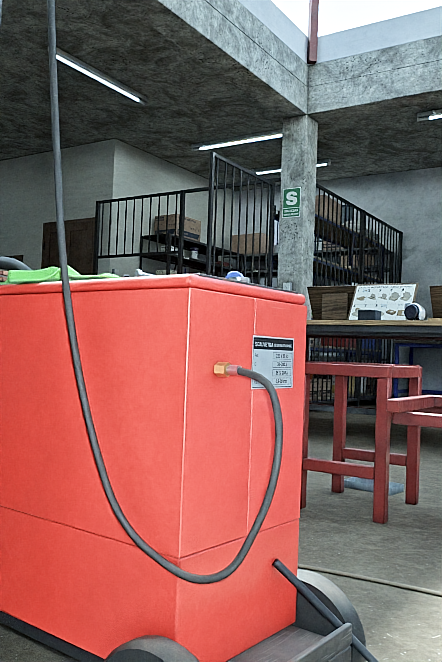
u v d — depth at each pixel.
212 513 0.842
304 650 0.849
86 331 0.915
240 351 0.886
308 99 5.959
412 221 8.411
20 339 1.008
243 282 0.896
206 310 0.827
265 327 0.933
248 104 6.438
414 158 7.949
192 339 0.806
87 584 0.890
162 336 0.826
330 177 8.928
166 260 8.466
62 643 0.934
